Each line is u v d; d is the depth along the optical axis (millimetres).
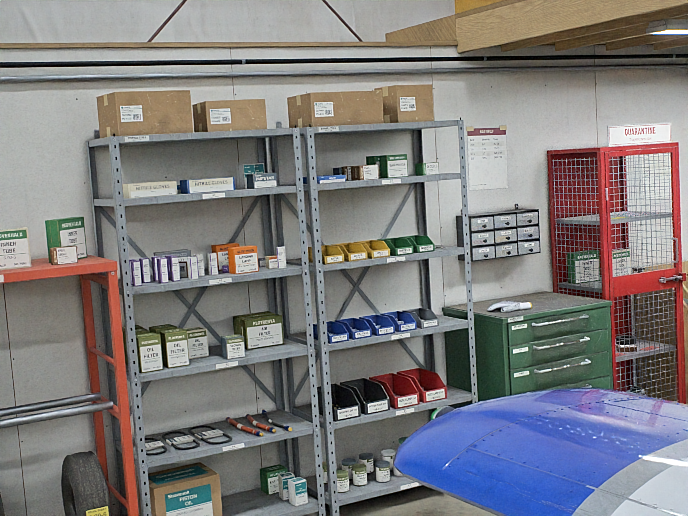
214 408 5124
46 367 4706
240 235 5132
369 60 5355
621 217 5856
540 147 6022
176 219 4963
